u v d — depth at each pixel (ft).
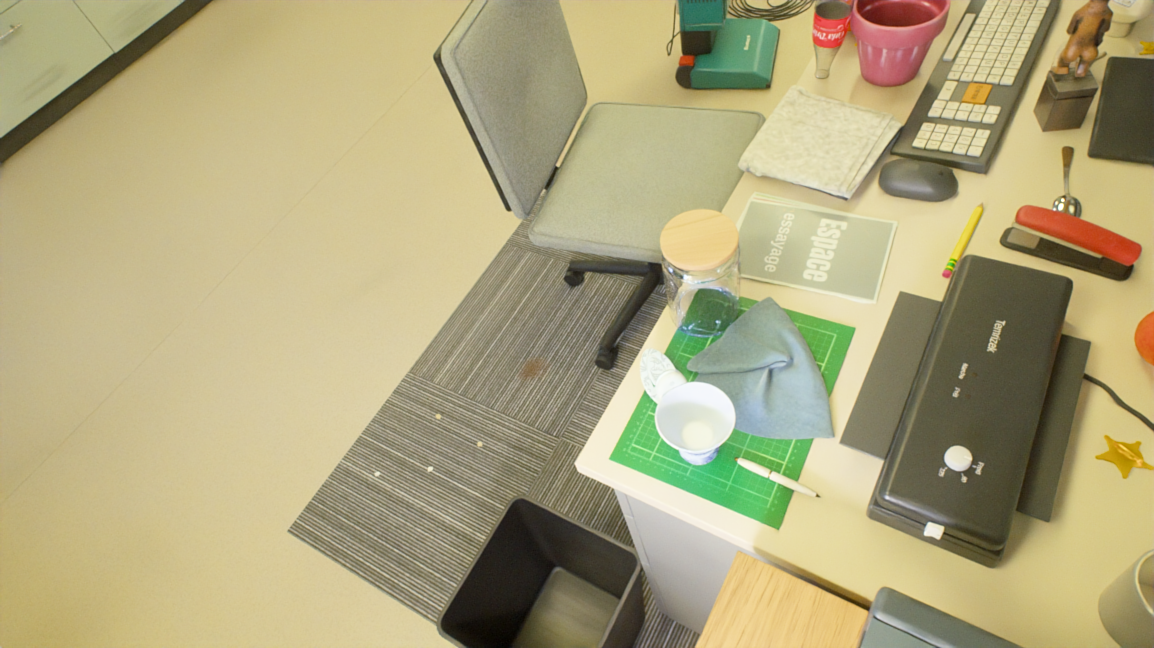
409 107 9.095
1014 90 3.753
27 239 8.972
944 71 3.982
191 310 7.661
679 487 2.901
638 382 3.238
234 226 8.359
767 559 2.964
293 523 5.904
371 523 5.766
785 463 2.875
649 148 5.471
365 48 10.140
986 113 3.690
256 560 5.792
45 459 6.840
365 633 5.275
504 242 7.362
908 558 2.593
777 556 2.684
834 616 2.349
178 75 10.687
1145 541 2.488
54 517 6.425
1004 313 2.806
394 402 6.423
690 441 2.904
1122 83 3.668
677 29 8.963
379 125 8.990
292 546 5.802
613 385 6.085
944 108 3.806
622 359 6.222
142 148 9.705
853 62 4.237
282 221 8.247
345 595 5.474
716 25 7.625
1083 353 2.782
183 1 11.539
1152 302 2.994
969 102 3.771
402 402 6.406
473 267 7.239
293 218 8.241
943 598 2.498
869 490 2.760
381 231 7.823
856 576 2.591
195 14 11.756
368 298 7.266
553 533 4.728
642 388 3.215
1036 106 3.692
